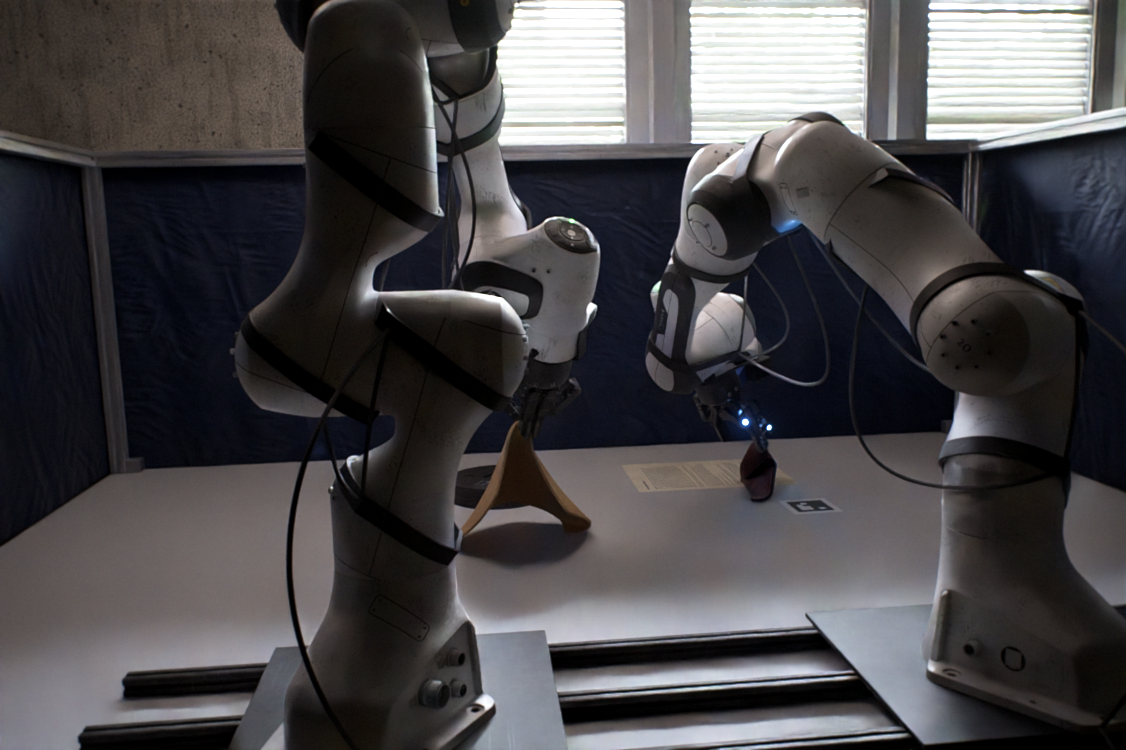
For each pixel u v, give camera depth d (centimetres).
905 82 226.2
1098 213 169.6
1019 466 88.8
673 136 221.0
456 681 86.2
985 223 207.0
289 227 196.0
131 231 192.8
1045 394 91.9
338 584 85.8
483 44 85.5
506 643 103.6
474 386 81.9
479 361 81.5
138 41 196.8
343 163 77.0
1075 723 82.6
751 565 133.6
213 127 201.2
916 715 86.1
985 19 234.4
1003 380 82.3
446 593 86.9
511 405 132.6
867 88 230.2
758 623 113.8
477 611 119.5
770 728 89.7
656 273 205.6
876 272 94.7
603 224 203.1
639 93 223.0
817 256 208.6
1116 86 236.4
